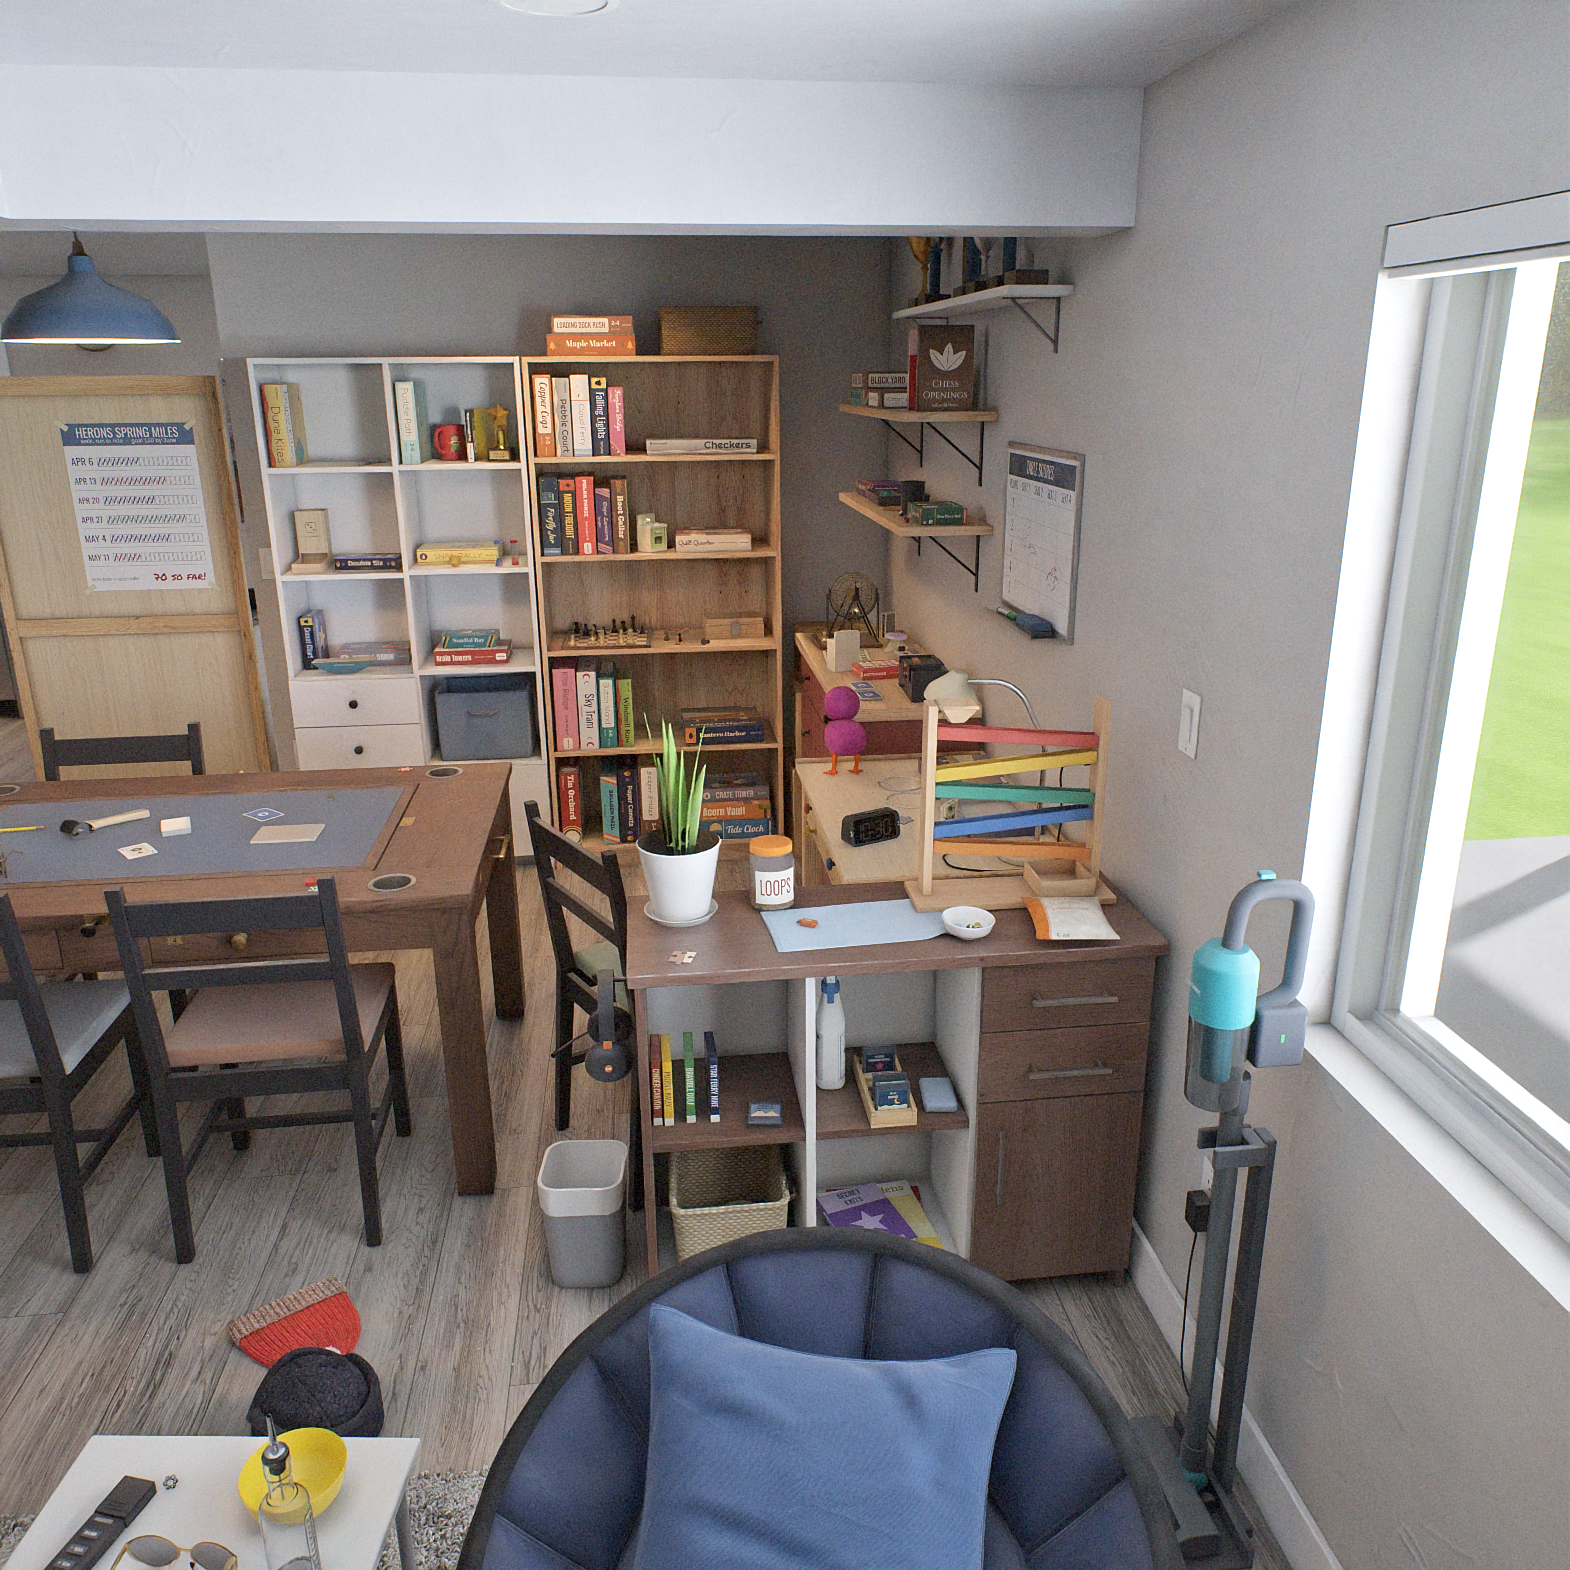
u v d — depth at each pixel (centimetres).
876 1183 278.5
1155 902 242.5
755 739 471.9
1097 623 266.9
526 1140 308.4
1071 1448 145.1
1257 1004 180.8
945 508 342.8
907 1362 151.5
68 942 257.4
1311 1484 192.4
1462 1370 154.2
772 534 458.5
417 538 457.8
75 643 478.0
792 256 454.8
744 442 439.2
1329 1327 185.1
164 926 242.6
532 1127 313.7
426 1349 242.4
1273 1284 201.7
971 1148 242.6
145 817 309.5
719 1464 143.6
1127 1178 246.9
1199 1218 221.5
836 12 181.7
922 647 435.7
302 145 217.2
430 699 470.3
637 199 226.3
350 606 470.1
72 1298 256.5
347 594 468.7
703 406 464.5
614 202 226.0
